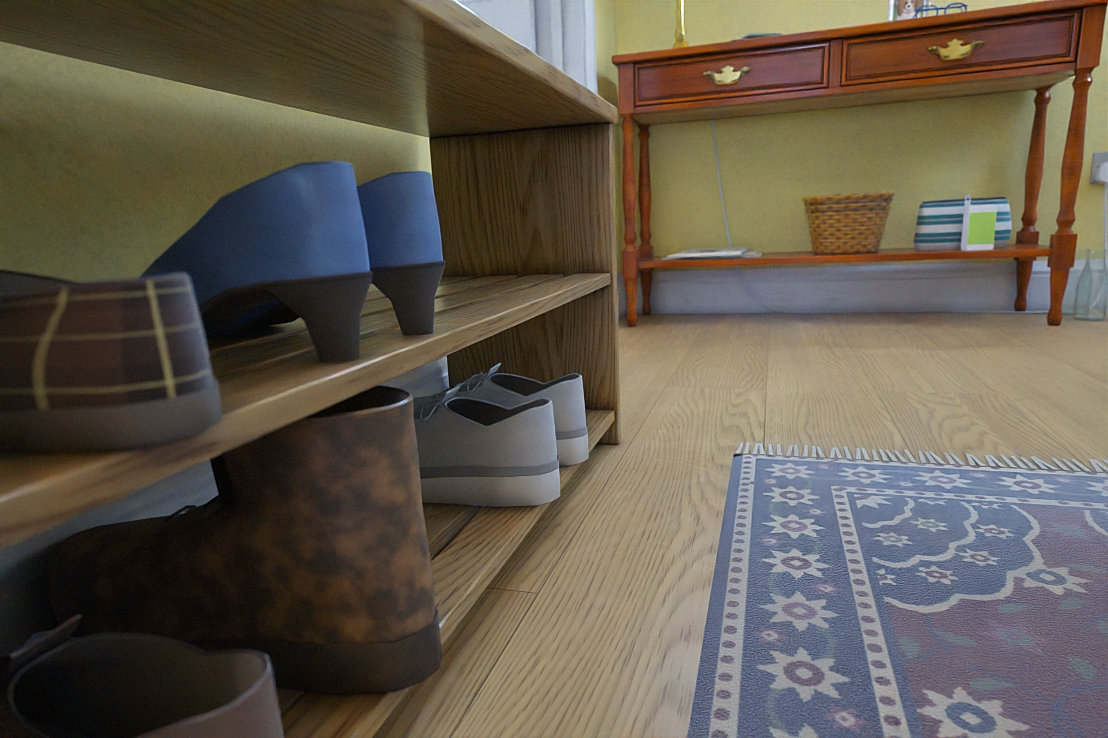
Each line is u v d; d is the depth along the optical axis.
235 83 0.613
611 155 0.960
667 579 0.654
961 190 2.142
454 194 1.034
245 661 0.329
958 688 0.484
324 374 0.370
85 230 0.549
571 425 0.799
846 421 1.115
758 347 1.760
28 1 0.391
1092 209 2.062
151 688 0.358
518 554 0.717
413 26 0.462
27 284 0.316
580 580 0.659
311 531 0.405
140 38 0.467
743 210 2.330
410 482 0.415
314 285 0.383
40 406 0.249
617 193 2.388
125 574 0.444
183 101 0.637
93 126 0.555
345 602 0.415
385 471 0.404
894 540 0.699
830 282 2.285
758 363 1.573
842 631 0.553
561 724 0.473
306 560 0.412
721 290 2.388
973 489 0.815
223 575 0.429
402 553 0.415
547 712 0.485
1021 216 2.114
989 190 2.122
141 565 0.442
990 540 0.692
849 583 0.623
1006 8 1.726
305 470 0.394
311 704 0.421
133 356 0.249
